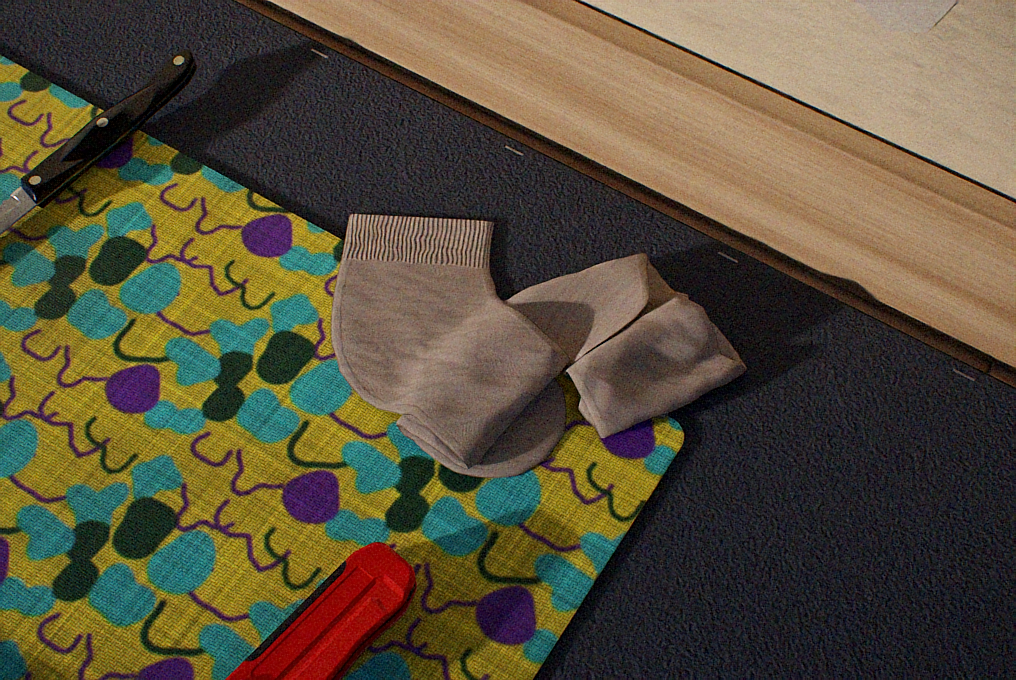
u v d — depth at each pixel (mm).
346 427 722
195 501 701
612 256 778
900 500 703
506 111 829
